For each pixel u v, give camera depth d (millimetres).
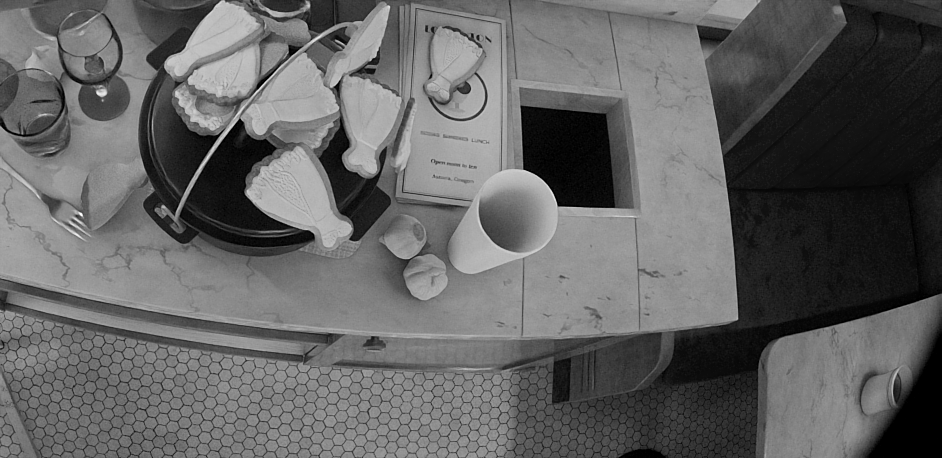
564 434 1324
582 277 722
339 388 1416
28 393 1360
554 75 885
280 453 1319
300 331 1056
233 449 1321
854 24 780
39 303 1395
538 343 979
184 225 652
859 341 739
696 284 706
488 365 1275
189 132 679
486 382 1418
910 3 764
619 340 933
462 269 719
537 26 930
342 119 691
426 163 803
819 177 1147
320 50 747
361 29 694
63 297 1063
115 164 745
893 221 1141
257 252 690
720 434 1262
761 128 1002
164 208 650
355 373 1438
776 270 1107
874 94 884
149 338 1369
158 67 744
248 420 1364
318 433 1350
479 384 1416
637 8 934
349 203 660
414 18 922
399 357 1177
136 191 772
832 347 744
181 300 702
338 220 638
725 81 1005
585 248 743
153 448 1311
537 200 655
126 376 1409
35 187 766
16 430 1198
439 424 1360
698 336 1042
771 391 720
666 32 934
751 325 1041
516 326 690
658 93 872
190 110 674
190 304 700
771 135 1019
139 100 840
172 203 653
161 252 733
